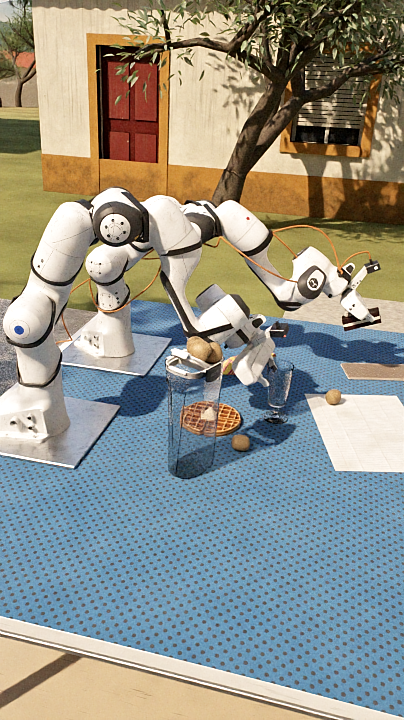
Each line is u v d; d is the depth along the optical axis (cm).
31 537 130.9
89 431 168.3
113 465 156.0
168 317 253.1
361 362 220.5
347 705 99.9
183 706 165.5
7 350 423.0
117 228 137.6
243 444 162.3
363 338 241.4
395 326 499.0
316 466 159.5
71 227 142.8
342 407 189.1
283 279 201.4
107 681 171.2
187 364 146.2
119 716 162.3
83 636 109.0
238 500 145.2
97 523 135.8
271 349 179.9
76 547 128.7
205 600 117.3
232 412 180.7
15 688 168.3
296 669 104.7
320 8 574.5
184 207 191.5
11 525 134.1
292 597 118.9
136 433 170.3
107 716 162.1
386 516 142.4
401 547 133.2
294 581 122.7
